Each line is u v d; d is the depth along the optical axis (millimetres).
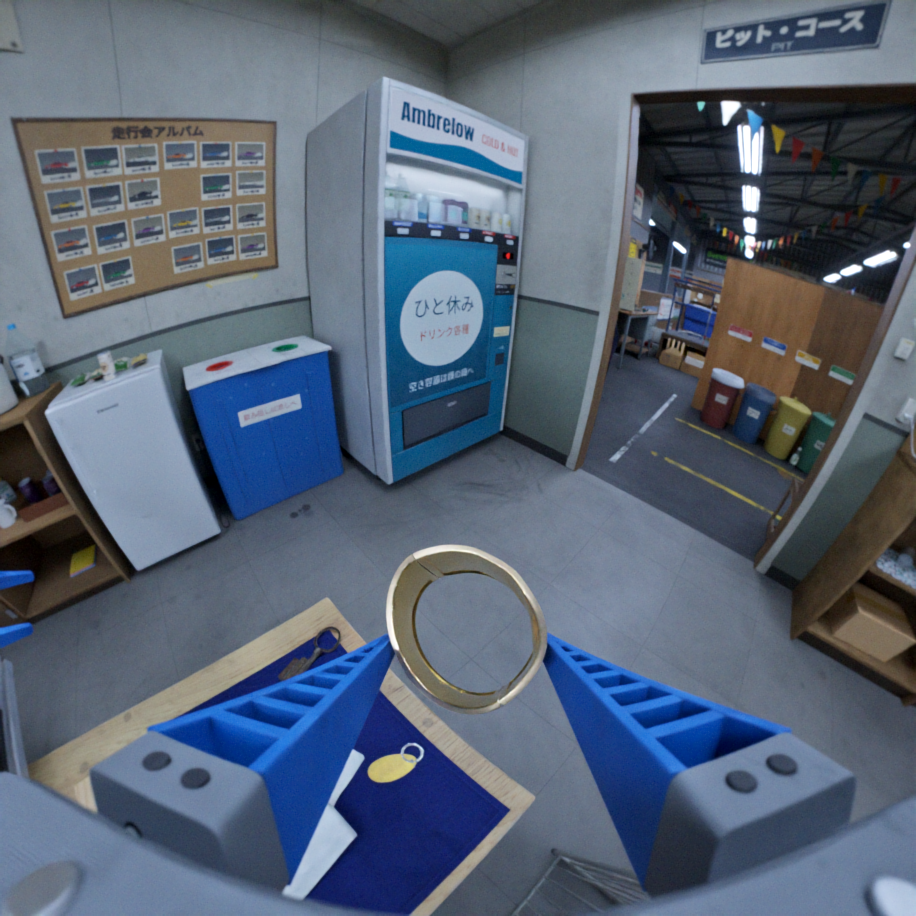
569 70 956
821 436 1835
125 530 963
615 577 1286
